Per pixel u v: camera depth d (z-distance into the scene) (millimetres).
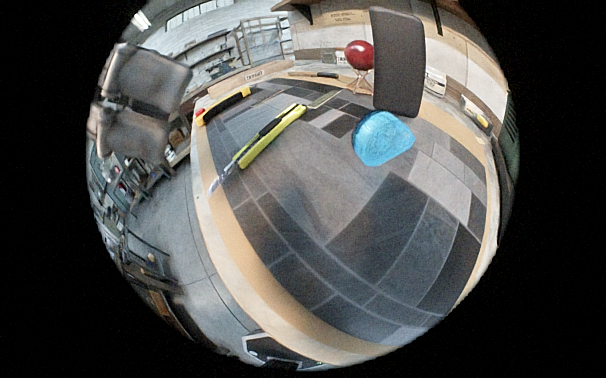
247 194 100
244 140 154
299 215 84
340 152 118
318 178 102
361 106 172
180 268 517
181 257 617
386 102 143
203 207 97
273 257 65
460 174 66
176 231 823
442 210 56
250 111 213
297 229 77
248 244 74
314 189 96
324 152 120
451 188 63
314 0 329
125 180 825
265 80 377
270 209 89
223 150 147
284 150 130
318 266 58
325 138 134
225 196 104
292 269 58
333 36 482
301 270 57
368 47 145
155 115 60
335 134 136
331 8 354
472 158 68
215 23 1137
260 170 117
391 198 79
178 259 587
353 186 92
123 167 581
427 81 207
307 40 605
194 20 805
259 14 1490
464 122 122
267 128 140
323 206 86
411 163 94
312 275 54
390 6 176
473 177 54
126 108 588
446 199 60
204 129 214
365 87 234
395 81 119
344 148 120
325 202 88
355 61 168
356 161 108
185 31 845
